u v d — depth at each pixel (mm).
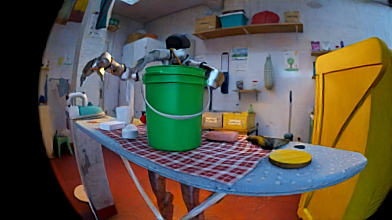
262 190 250
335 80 913
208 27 2518
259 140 473
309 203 1056
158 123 387
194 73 412
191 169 302
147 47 2731
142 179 1724
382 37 1644
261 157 380
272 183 253
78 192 942
